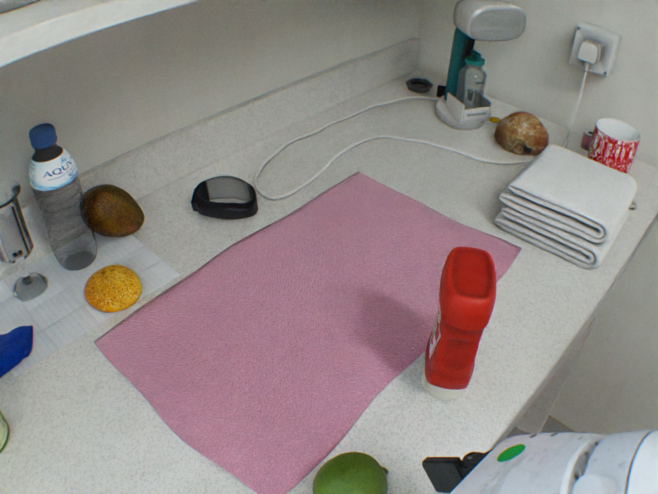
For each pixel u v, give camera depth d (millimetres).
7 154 692
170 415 576
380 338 665
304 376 622
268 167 958
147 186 883
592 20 968
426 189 915
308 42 1025
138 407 587
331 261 770
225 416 578
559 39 1038
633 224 858
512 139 997
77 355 638
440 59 1261
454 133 1066
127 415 578
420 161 982
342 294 722
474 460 394
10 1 401
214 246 796
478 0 912
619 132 956
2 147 681
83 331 667
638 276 1153
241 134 986
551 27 1037
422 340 663
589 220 730
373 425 579
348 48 1115
